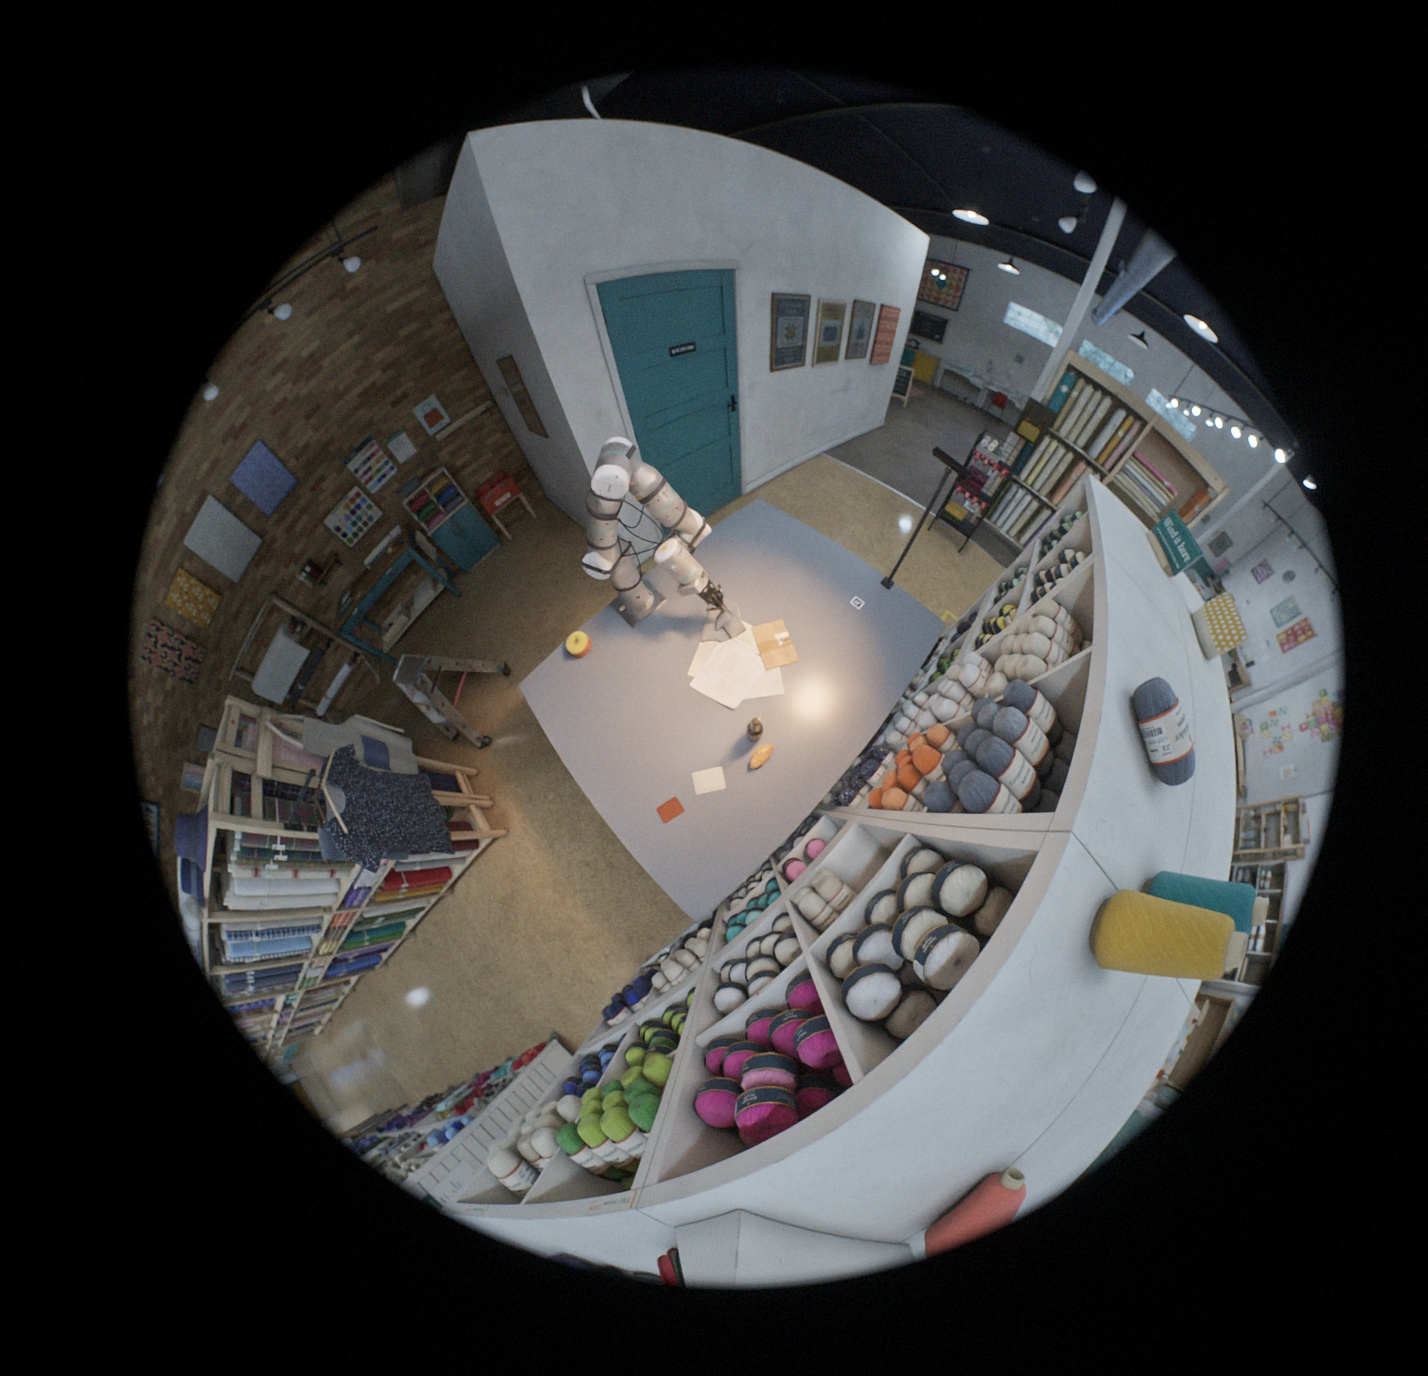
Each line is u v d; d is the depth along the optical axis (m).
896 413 3.971
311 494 0.857
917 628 1.267
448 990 1.045
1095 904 0.147
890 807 0.713
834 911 0.656
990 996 0.136
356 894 0.638
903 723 1.200
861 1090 0.121
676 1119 0.168
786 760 1.072
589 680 1.225
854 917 0.471
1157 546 0.384
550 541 2.735
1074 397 0.968
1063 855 0.181
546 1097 0.284
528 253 0.379
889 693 1.153
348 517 1.304
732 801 1.023
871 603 1.325
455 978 1.111
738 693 1.177
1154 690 0.186
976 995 0.143
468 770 1.709
